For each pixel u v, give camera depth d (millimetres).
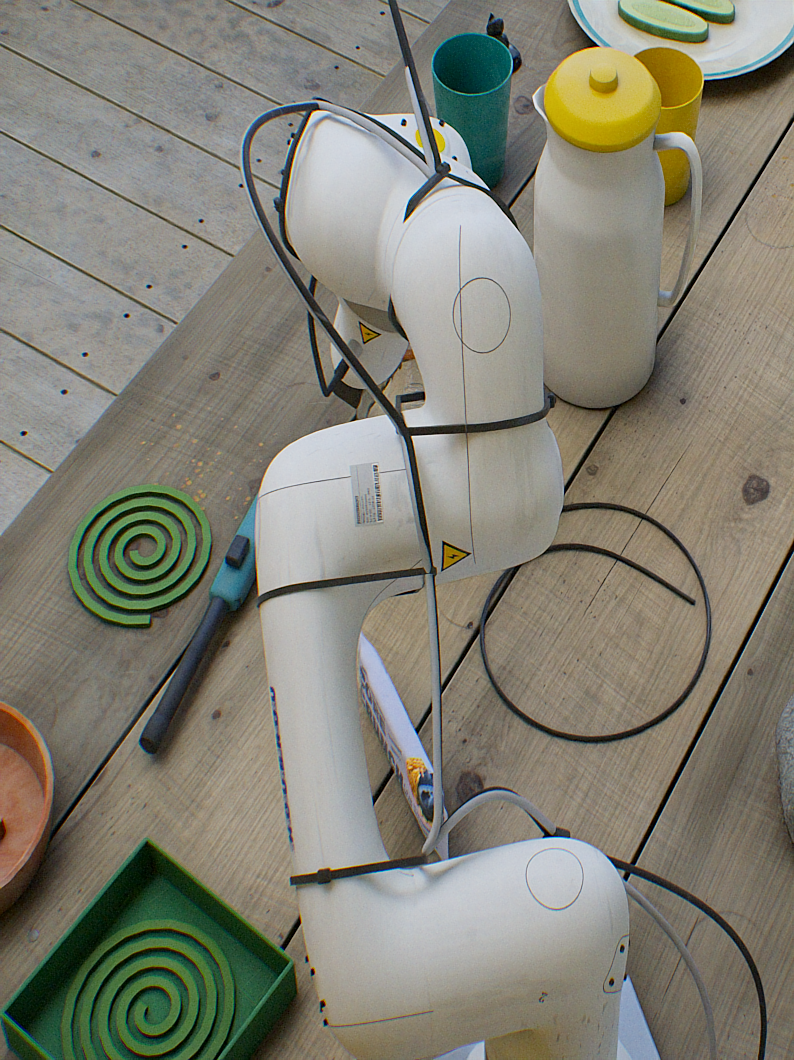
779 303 1737
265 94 3075
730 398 1664
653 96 1513
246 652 1478
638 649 1501
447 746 1438
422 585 1070
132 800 1396
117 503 1557
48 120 3010
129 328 2755
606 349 1605
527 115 1872
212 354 1661
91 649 1472
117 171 2949
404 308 1045
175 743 1426
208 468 1585
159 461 1587
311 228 1133
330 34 3174
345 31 3181
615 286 1566
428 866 1039
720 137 1868
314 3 3220
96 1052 1276
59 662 1463
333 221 1122
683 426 1642
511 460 1043
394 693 1396
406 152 1108
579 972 1022
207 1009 1294
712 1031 1158
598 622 1514
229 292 1706
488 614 1519
